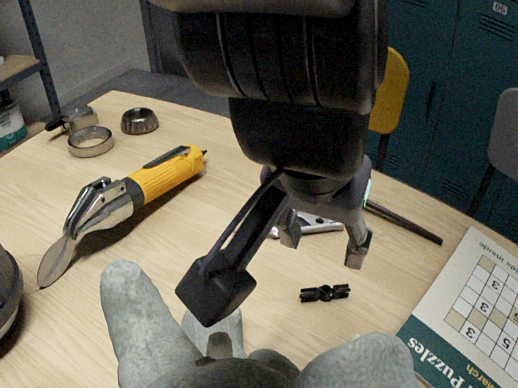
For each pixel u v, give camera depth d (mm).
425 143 1190
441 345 336
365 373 142
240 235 184
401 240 424
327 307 395
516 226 1062
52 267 475
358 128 123
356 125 123
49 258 468
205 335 354
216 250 168
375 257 418
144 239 497
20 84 2131
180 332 221
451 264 385
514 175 591
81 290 469
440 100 1033
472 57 834
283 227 270
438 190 1266
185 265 461
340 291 389
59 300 466
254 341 391
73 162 626
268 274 433
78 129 671
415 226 420
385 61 94
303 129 136
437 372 323
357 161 137
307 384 149
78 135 651
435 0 795
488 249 384
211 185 534
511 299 340
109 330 231
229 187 526
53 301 467
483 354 318
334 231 451
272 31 93
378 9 79
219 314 183
